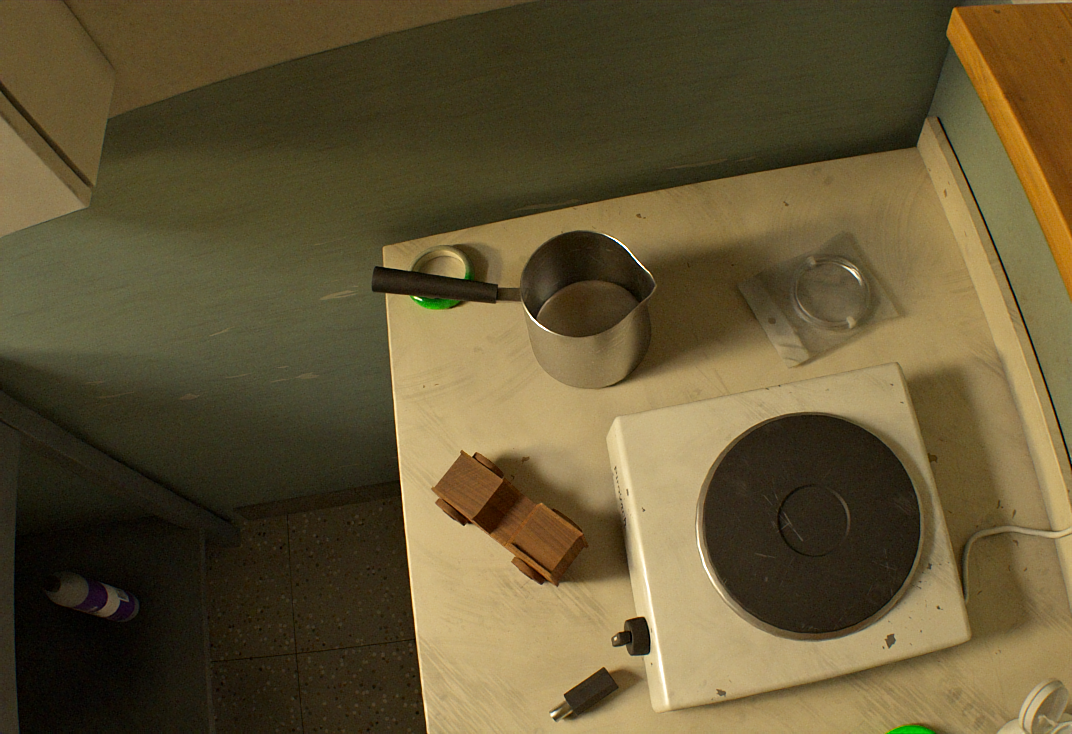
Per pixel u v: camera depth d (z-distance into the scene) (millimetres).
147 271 926
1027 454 731
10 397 1091
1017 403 744
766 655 652
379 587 1698
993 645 672
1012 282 743
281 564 1746
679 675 657
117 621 1550
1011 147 332
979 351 777
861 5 702
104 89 626
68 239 843
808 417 709
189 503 1584
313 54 683
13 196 559
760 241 857
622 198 900
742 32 725
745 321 826
